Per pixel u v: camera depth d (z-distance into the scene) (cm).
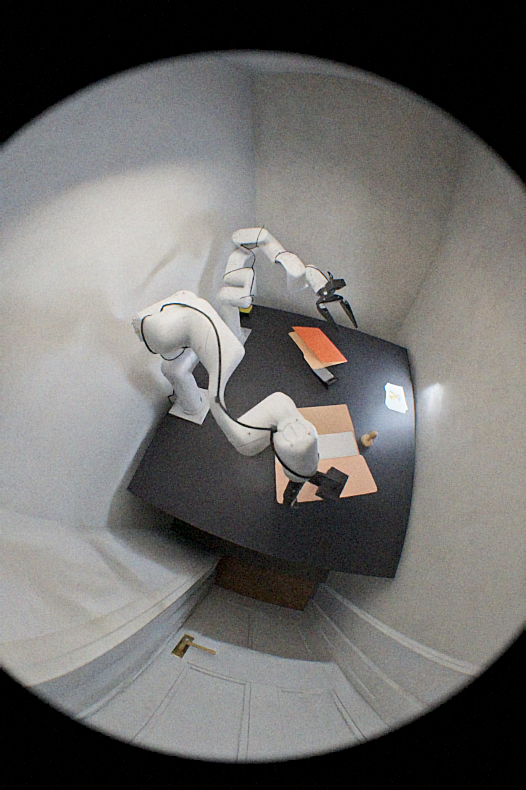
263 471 84.1
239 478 83.1
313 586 122.8
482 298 46.4
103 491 73.2
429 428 83.3
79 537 50.9
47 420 44.2
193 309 37.0
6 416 30.9
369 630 47.0
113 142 18.9
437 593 33.1
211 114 31.0
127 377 73.1
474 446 48.2
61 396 47.5
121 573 45.6
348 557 64.1
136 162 30.6
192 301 39.1
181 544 120.0
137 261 56.0
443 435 70.2
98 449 67.1
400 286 119.6
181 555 95.9
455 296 68.1
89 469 64.1
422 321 107.9
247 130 54.1
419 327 112.0
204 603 89.0
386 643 33.3
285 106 34.5
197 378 108.7
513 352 31.5
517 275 21.2
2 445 30.2
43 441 43.7
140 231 50.3
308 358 109.4
